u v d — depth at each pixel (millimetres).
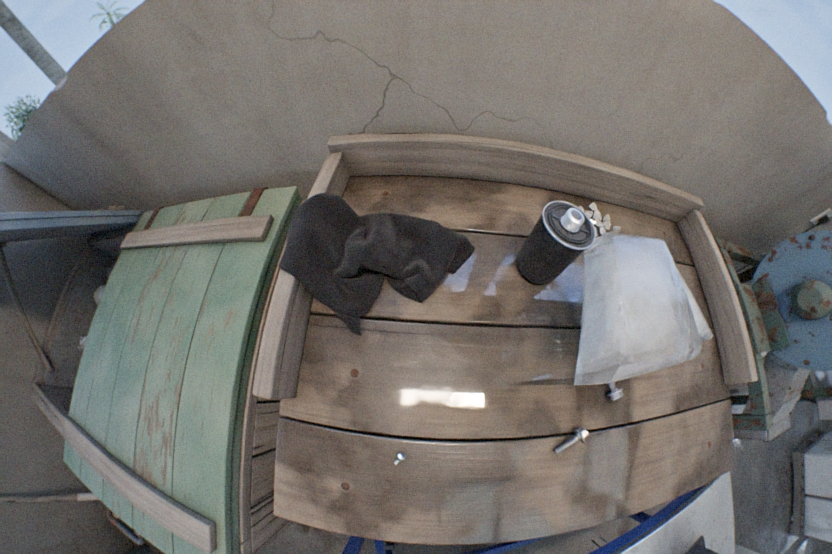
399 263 350
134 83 199
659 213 432
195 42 186
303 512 236
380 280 358
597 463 260
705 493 239
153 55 172
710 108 217
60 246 431
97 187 407
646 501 224
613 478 248
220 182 526
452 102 362
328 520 234
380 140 376
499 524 235
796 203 263
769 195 298
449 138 376
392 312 351
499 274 375
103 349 313
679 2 105
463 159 408
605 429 282
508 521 236
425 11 212
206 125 349
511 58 269
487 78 310
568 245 253
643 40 177
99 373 289
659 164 379
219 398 303
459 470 268
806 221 285
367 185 449
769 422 218
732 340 281
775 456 637
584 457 266
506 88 323
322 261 340
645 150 361
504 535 228
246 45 223
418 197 434
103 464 199
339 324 343
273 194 468
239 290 378
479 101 355
